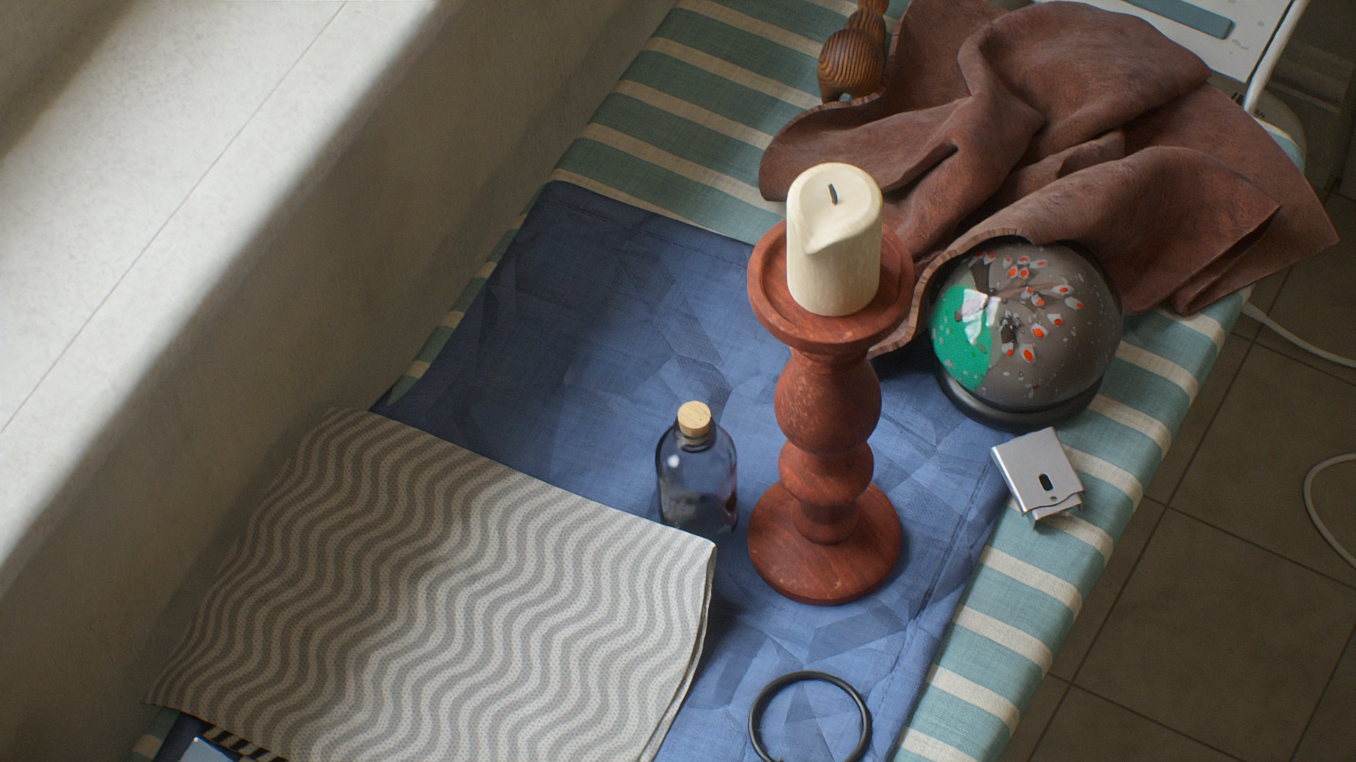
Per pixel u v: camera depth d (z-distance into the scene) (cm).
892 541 133.1
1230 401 243.4
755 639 131.6
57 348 118.7
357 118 126.3
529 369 141.1
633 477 137.1
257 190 123.0
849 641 131.3
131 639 135.8
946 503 135.2
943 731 128.6
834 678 129.8
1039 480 136.0
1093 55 146.9
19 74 125.9
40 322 119.6
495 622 132.2
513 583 133.5
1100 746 225.1
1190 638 230.3
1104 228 136.4
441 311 154.6
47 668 128.8
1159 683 228.1
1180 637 230.4
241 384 135.7
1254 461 239.7
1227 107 148.3
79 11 128.4
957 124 138.7
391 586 133.6
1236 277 141.9
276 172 123.6
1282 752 223.7
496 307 143.2
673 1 167.1
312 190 125.2
